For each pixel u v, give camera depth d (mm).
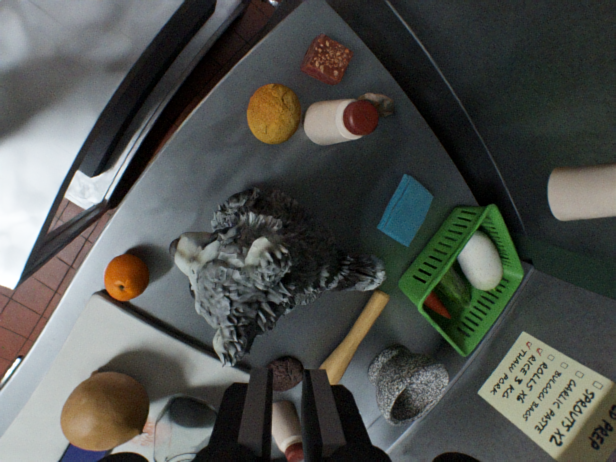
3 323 1027
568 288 491
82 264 342
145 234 364
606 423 352
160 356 394
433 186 501
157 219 365
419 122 459
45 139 394
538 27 255
